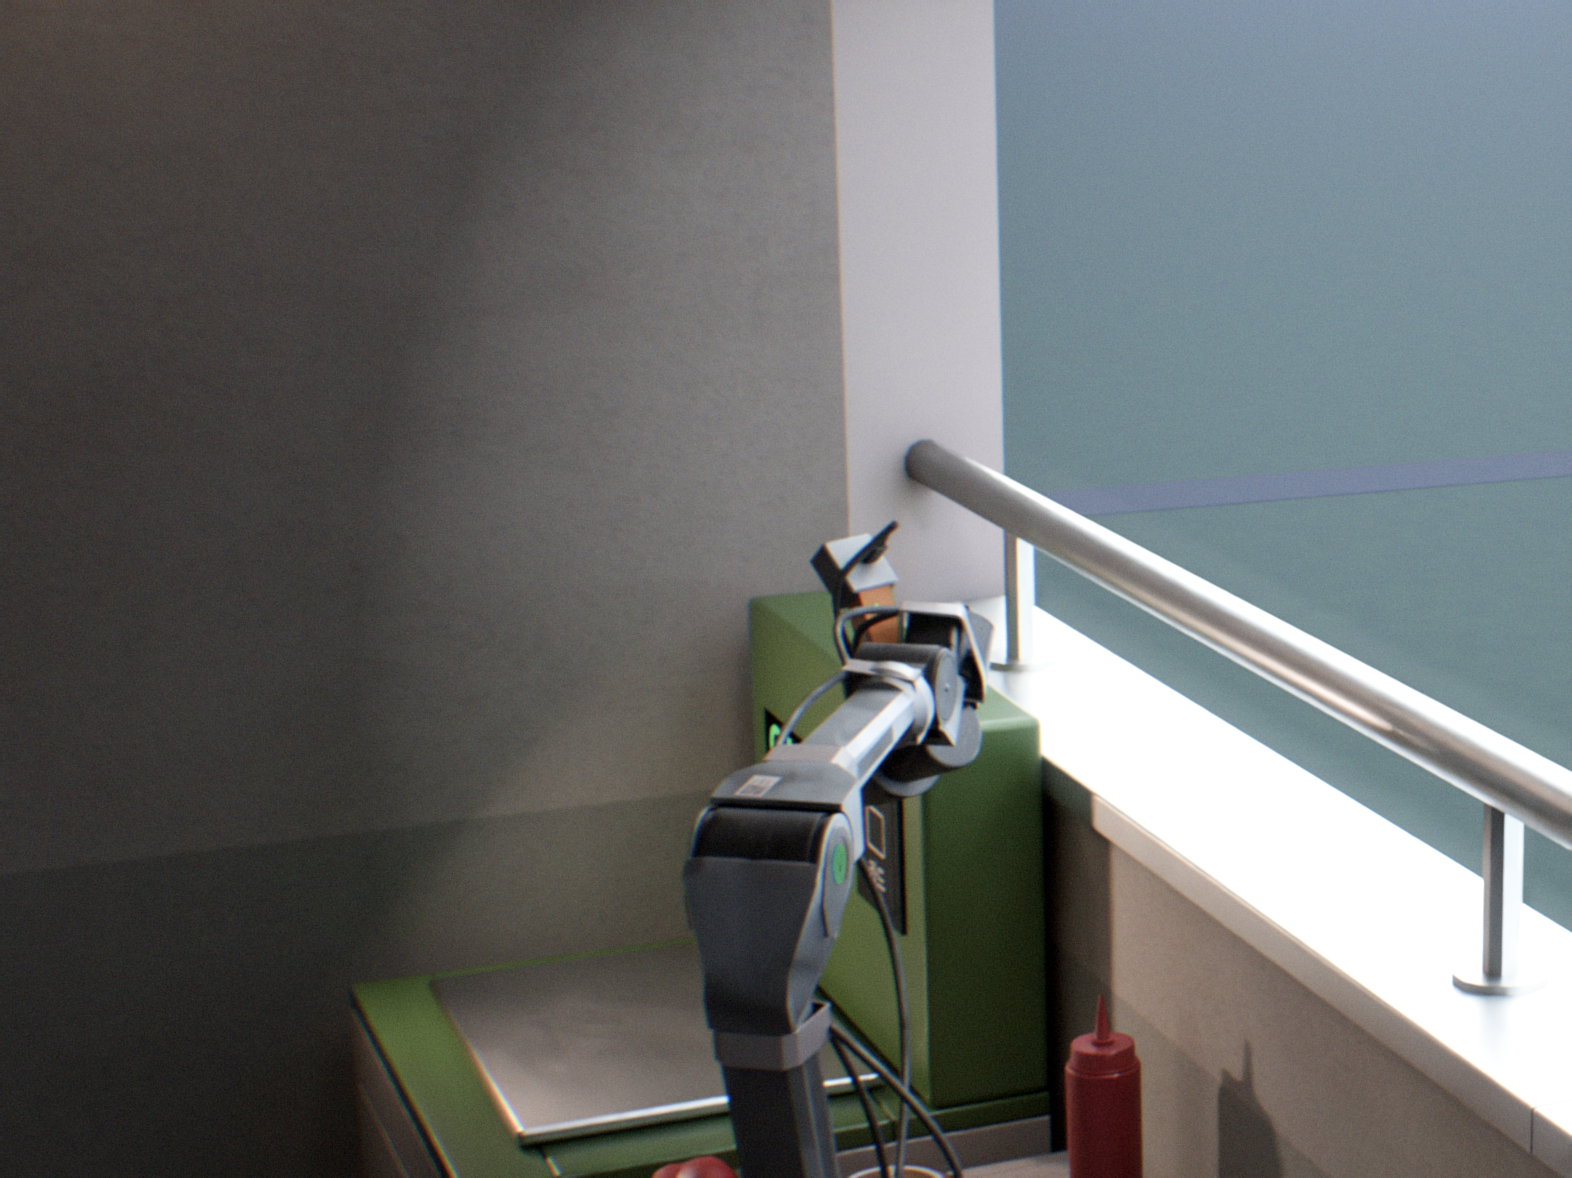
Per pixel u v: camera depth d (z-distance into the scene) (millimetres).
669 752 2943
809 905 1852
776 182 2872
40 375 2622
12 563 2644
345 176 2699
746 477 2919
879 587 2220
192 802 2754
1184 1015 2344
